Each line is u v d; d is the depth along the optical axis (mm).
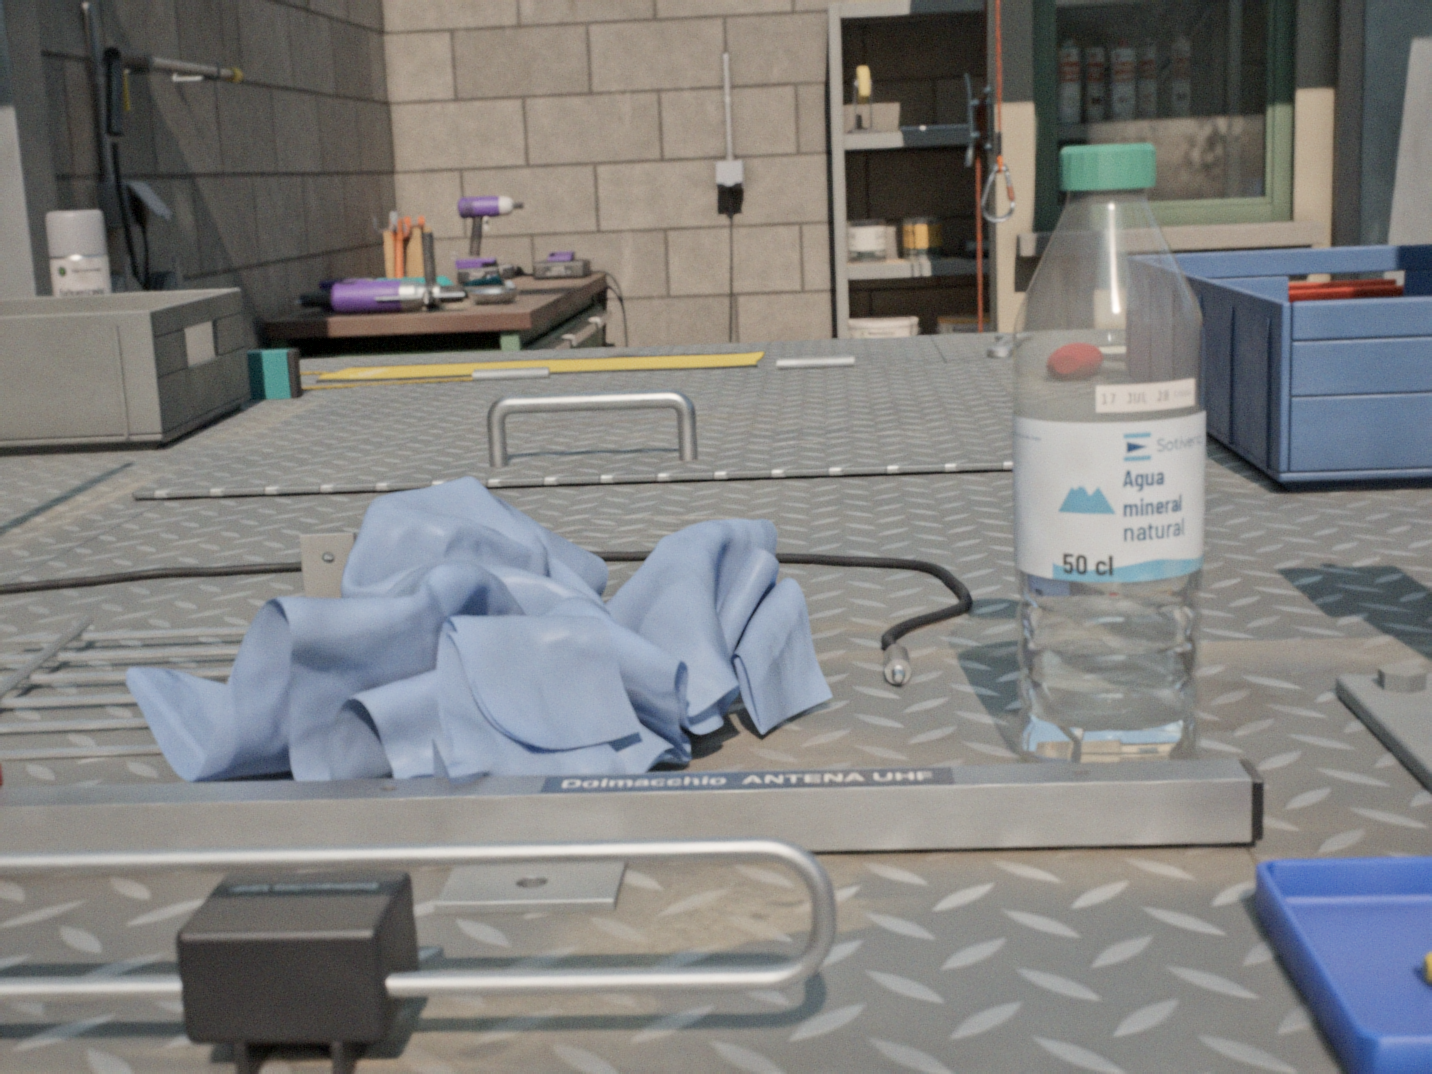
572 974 443
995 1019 468
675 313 5539
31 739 750
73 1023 490
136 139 3447
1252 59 5296
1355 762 650
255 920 444
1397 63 2138
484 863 437
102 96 3244
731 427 1510
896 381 1777
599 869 571
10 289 2287
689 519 1162
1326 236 4024
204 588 1022
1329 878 521
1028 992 483
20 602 1008
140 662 866
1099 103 5253
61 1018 493
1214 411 1332
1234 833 570
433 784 596
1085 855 575
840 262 5212
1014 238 4064
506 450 1357
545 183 5484
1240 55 5037
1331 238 4024
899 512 1154
